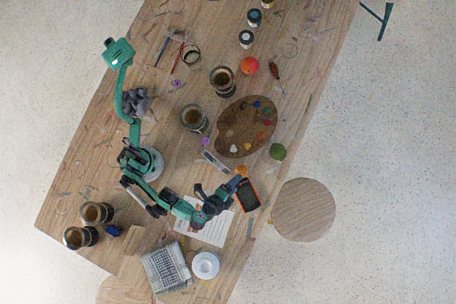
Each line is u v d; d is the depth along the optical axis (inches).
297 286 81.49
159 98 60.54
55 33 99.49
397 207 81.56
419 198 81.23
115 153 59.95
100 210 53.39
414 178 82.09
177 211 37.15
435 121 83.49
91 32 97.97
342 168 84.52
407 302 77.76
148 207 37.30
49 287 88.07
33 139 95.00
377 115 85.44
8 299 88.84
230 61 60.13
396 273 79.19
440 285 77.36
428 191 81.20
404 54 86.93
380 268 79.85
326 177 84.64
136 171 42.67
